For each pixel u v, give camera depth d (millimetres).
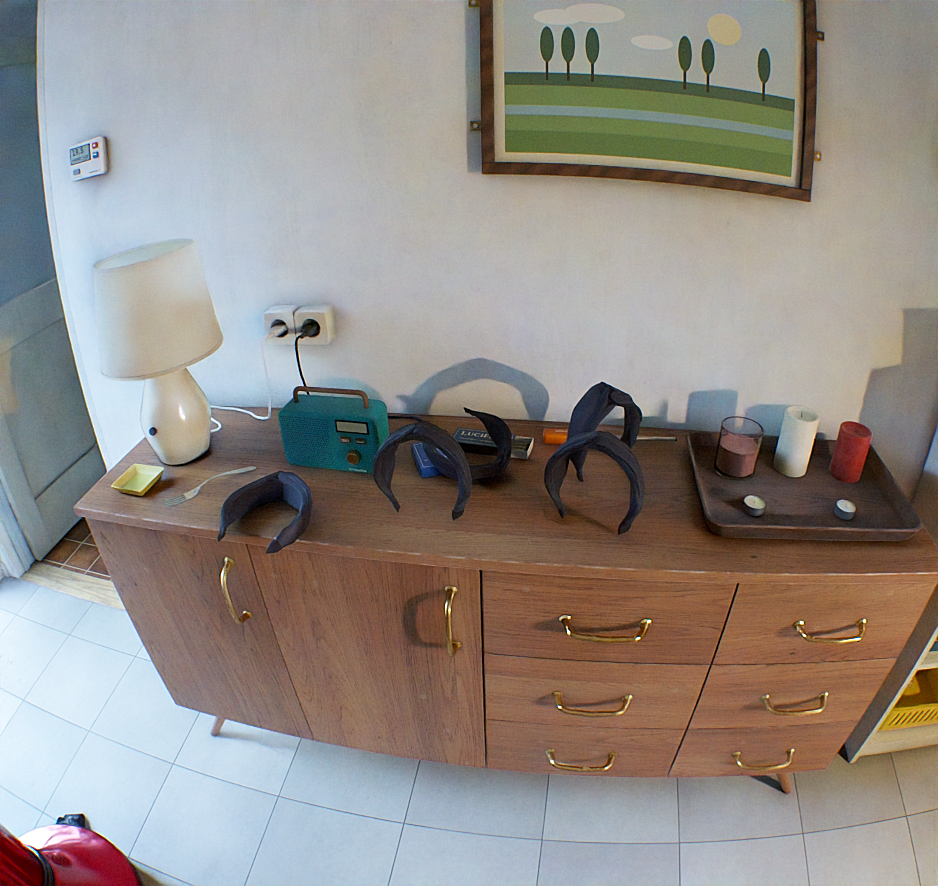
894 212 942
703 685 1014
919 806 1136
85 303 1280
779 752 1103
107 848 1015
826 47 813
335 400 1105
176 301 959
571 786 1377
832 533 889
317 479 1093
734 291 1086
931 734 1247
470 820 1298
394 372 1271
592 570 890
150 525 986
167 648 1195
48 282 1969
